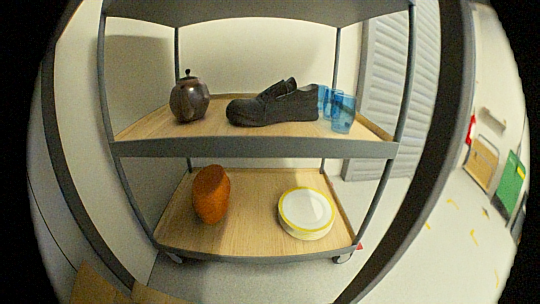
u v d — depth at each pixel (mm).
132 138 335
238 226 593
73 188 112
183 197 685
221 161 1066
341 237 563
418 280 441
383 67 805
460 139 93
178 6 311
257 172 902
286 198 663
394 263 188
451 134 92
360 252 650
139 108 461
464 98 71
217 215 575
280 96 423
